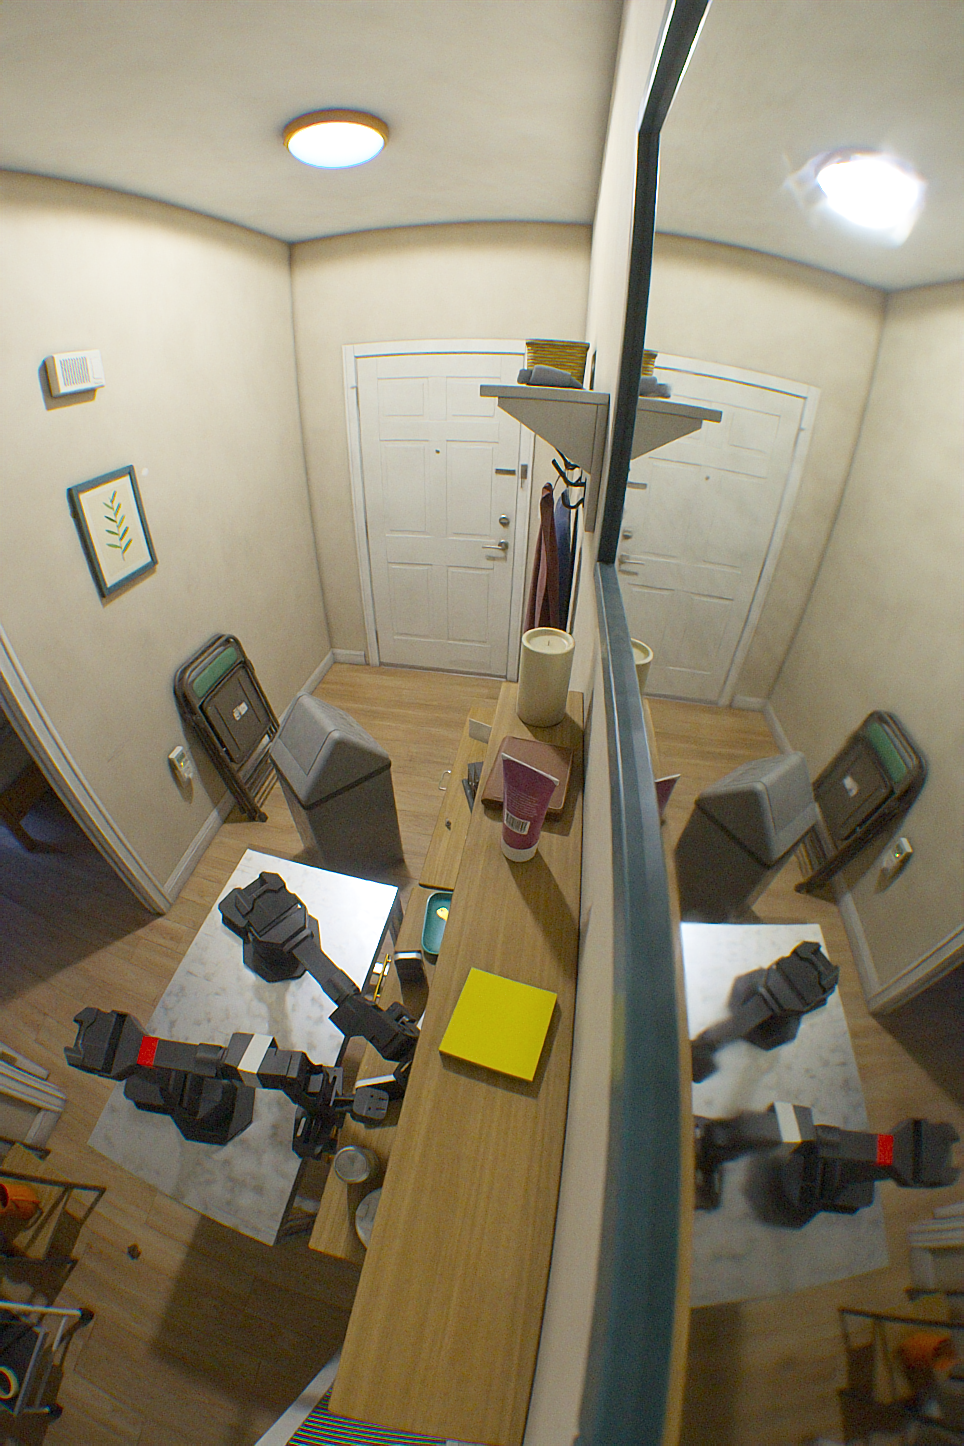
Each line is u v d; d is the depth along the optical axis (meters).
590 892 0.398
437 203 1.434
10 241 0.599
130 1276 0.715
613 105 0.579
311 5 0.307
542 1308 0.180
